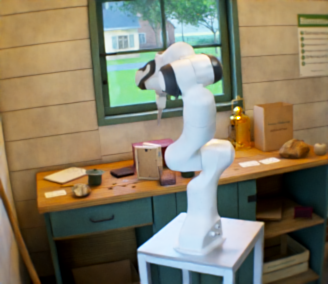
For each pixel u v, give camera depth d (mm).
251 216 2340
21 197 2511
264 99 2826
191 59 1465
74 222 2069
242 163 2410
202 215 1657
